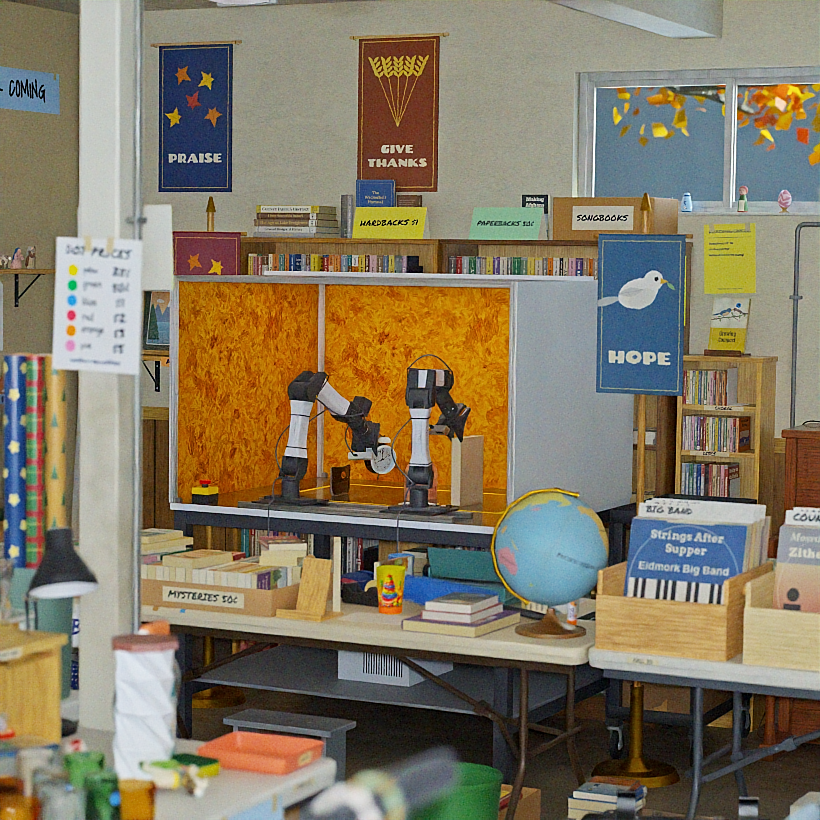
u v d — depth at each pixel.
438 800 5.707
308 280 7.168
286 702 8.268
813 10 7.791
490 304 8.036
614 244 7.010
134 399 4.536
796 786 7.052
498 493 7.896
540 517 5.527
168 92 8.998
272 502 7.284
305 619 5.798
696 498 7.789
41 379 4.652
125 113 4.486
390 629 5.678
